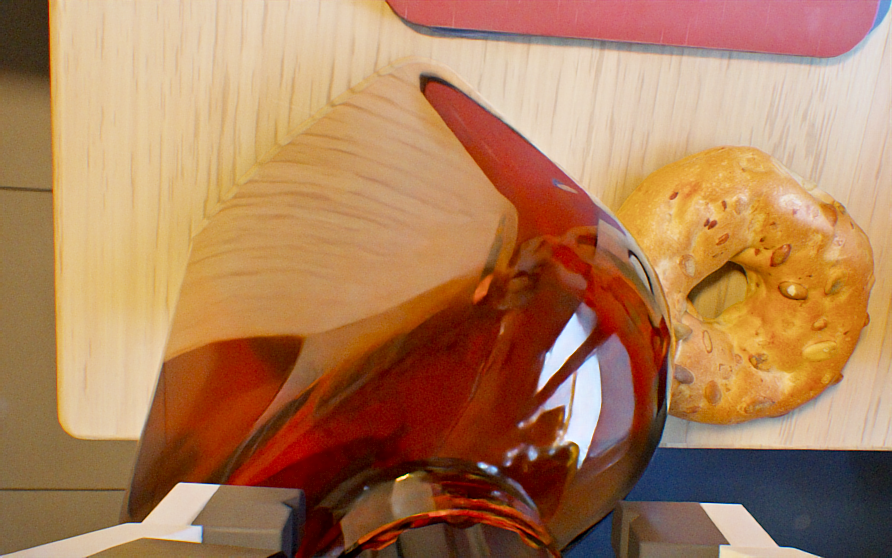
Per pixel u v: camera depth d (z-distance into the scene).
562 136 0.299
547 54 0.290
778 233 0.292
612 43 0.293
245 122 0.282
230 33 0.274
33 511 1.109
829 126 0.313
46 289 1.031
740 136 0.309
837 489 0.718
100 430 0.305
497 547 0.104
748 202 0.288
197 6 0.270
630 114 0.301
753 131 0.309
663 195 0.289
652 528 0.110
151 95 0.275
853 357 0.343
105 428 0.305
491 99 0.292
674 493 0.695
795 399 0.312
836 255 0.297
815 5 0.291
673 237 0.288
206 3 0.270
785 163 0.315
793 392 0.311
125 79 0.273
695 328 0.307
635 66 0.296
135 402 0.304
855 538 0.736
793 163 0.315
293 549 0.115
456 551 0.102
